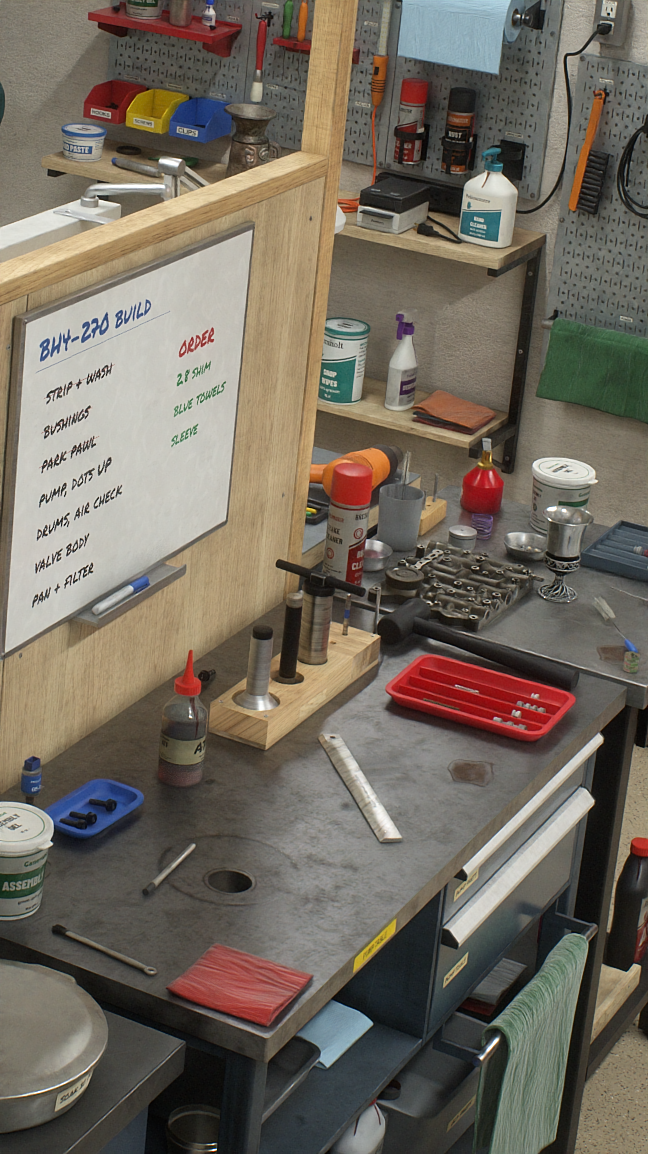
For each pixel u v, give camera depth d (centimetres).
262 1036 300.3
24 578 342.9
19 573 341.5
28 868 317.9
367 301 667.5
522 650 408.6
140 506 367.7
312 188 398.3
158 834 343.2
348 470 420.3
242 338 384.9
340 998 362.1
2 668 346.0
